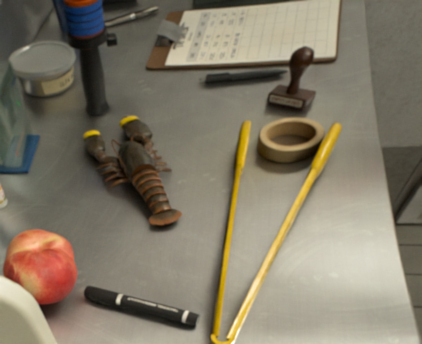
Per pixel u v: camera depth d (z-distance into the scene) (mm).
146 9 967
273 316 480
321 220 561
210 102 756
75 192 653
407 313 465
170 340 474
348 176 604
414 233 1710
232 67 812
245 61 808
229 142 684
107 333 489
